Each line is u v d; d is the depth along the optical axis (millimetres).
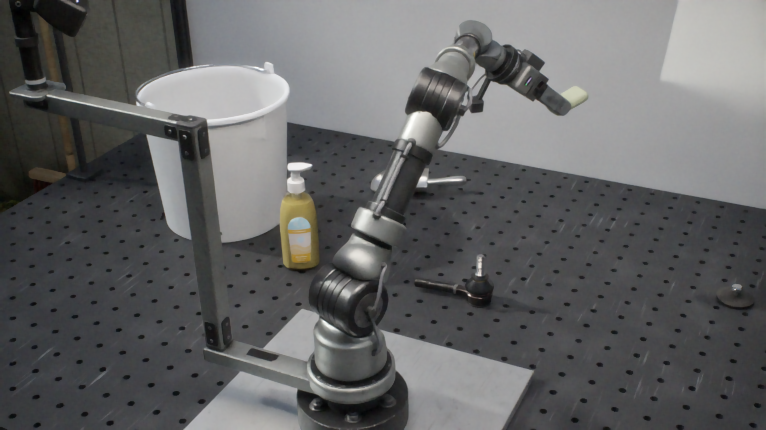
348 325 1294
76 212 2070
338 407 1378
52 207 2092
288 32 2371
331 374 1348
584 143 2159
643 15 1970
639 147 2106
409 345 1598
